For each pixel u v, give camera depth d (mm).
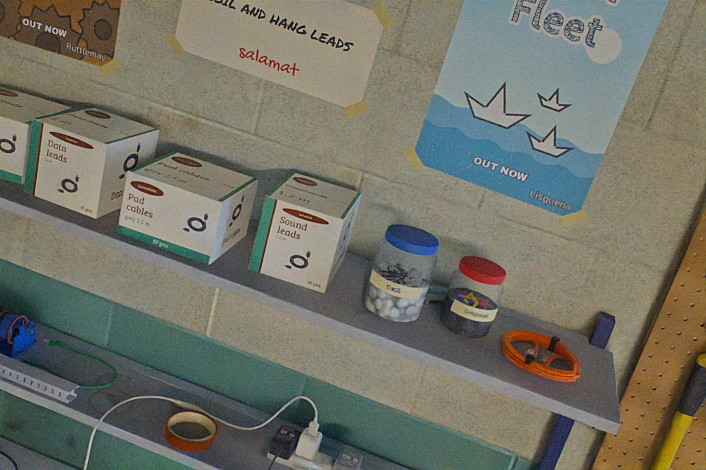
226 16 1290
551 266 1269
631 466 1294
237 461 1319
